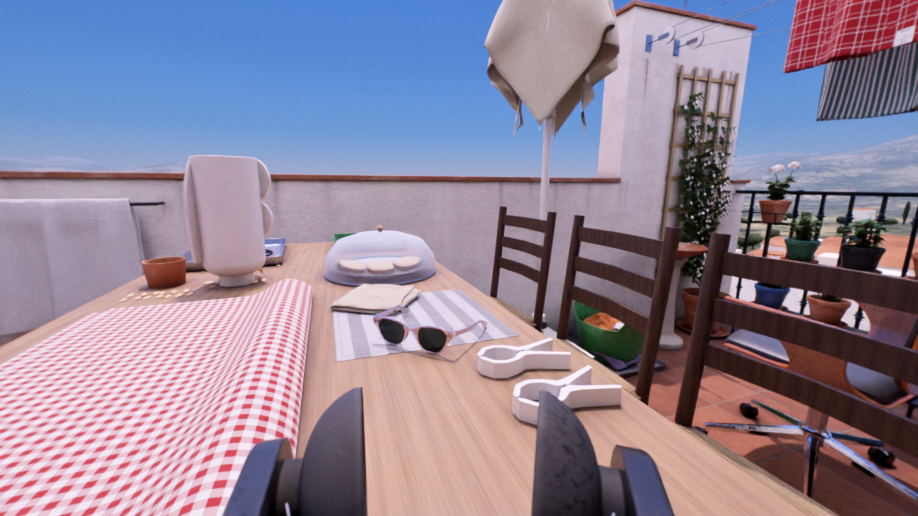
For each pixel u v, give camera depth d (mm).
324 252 1285
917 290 520
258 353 414
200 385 408
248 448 274
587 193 2195
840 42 1329
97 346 516
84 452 312
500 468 309
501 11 1566
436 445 335
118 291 811
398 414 381
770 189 2273
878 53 1411
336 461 65
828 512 598
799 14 1465
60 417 359
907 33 1200
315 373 462
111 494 269
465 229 1979
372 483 293
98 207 1381
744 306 716
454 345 545
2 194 1350
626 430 357
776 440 1406
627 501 66
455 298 767
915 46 1316
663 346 2180
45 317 1388
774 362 1134
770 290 1940
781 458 1313
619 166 2247
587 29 1451
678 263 2118
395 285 793
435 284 878
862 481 1212
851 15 1304
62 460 303
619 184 2261
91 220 1382
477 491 285
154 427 343
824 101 1541
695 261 2499
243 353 429
